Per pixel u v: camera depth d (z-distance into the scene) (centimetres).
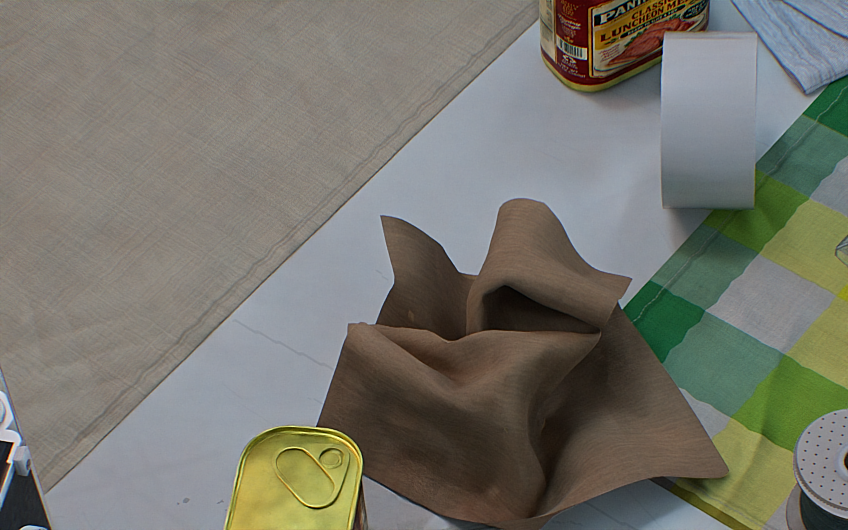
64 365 121.8
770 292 122.4
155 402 120.2
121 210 127.9
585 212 126.3
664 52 120.0
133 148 130.5
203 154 130.0
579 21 126.8
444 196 127.4
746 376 119.2
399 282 115.0
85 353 122.2
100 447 118.7
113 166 129.8
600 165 128.2
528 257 113.8
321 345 121.9
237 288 124.3
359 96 132.0
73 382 121.1
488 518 114.2
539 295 113.2
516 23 134.8
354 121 130.9
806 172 127.1
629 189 127.1
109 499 116.8
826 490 109.4
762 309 121.7
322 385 120.3
